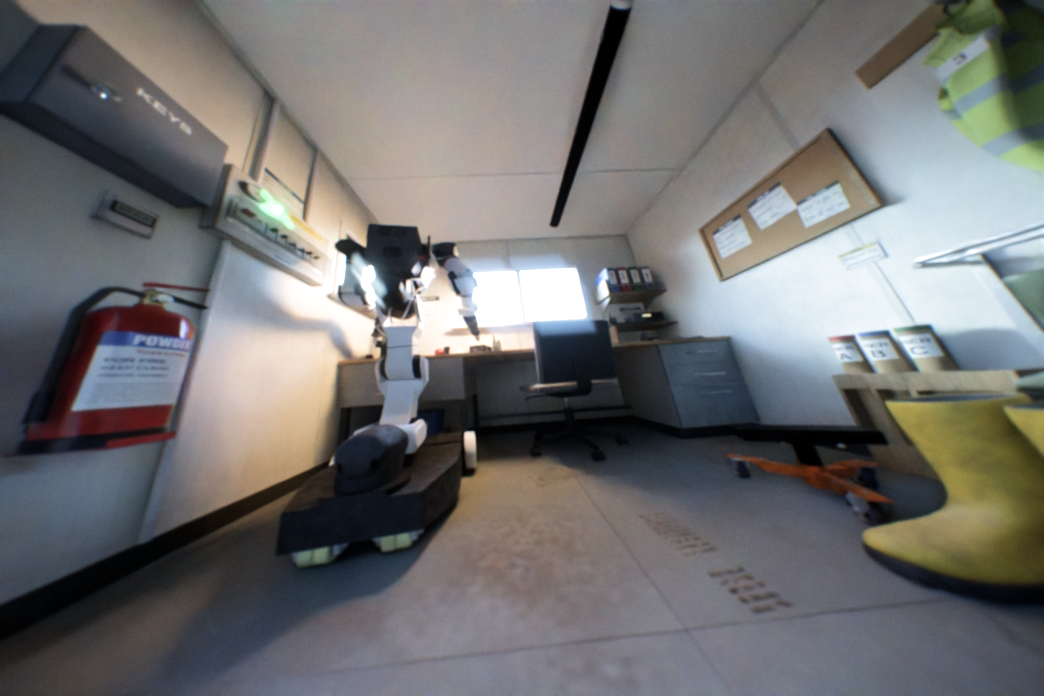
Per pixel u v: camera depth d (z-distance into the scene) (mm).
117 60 544
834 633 325
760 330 1228
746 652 310
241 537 652
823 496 654
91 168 548
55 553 457
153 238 637
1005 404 395
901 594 372
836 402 974
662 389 1381
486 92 1112
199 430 688
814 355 1026
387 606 413
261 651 353
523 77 1066
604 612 376
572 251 2260
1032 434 351
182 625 404
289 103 1102
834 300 947
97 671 342
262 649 356
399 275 990
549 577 450
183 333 553
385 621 386
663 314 1937
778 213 1088
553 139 1351
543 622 367
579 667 307
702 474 843
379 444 593
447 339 1977
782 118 1047
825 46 898
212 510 698
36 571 438
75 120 478
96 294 476
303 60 964
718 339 1378
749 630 336
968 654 293
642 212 2017
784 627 337
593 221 2090
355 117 1176
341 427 1240
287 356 995
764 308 1199
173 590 482
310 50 937
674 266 1764
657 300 1991
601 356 1199
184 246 700
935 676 275
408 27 896
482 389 1864
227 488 740
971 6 598
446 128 1255
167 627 402
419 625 376
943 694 260
